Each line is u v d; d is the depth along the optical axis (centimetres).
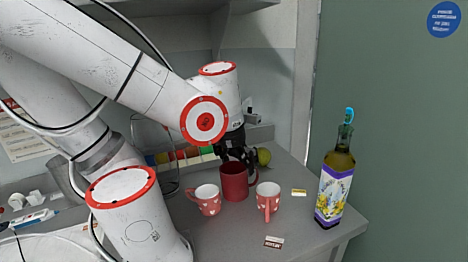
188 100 28.8
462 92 44.4
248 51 74.8
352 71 73.6
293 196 65.9
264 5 49.1
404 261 73.8
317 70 89.9
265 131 95.0
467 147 46.9
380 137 71.4
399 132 64.2
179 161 76.2
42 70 23.6
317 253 52.0
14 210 53.1
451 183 52.9
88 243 46.6
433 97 51.3
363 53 66.9
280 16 72.5
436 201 58.2
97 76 20.3
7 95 44.2
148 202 30.4
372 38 61.9
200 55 68.0
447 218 55.9
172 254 37.6
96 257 42.9
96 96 58.4
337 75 80.7
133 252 31.8
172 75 27.1
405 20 50.6
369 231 87.7
